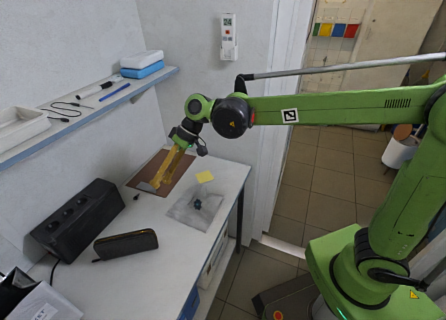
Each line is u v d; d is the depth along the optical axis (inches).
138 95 37.92
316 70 20.28
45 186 29.30
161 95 45.04
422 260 47.81
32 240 29.39
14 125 22.49
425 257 47.01
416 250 65.19
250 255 65.04
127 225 34.79
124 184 41.86
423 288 23.03
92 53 30.96
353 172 91.68
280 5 30.88
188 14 33.46
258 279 59.80
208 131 45.82
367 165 94.89
